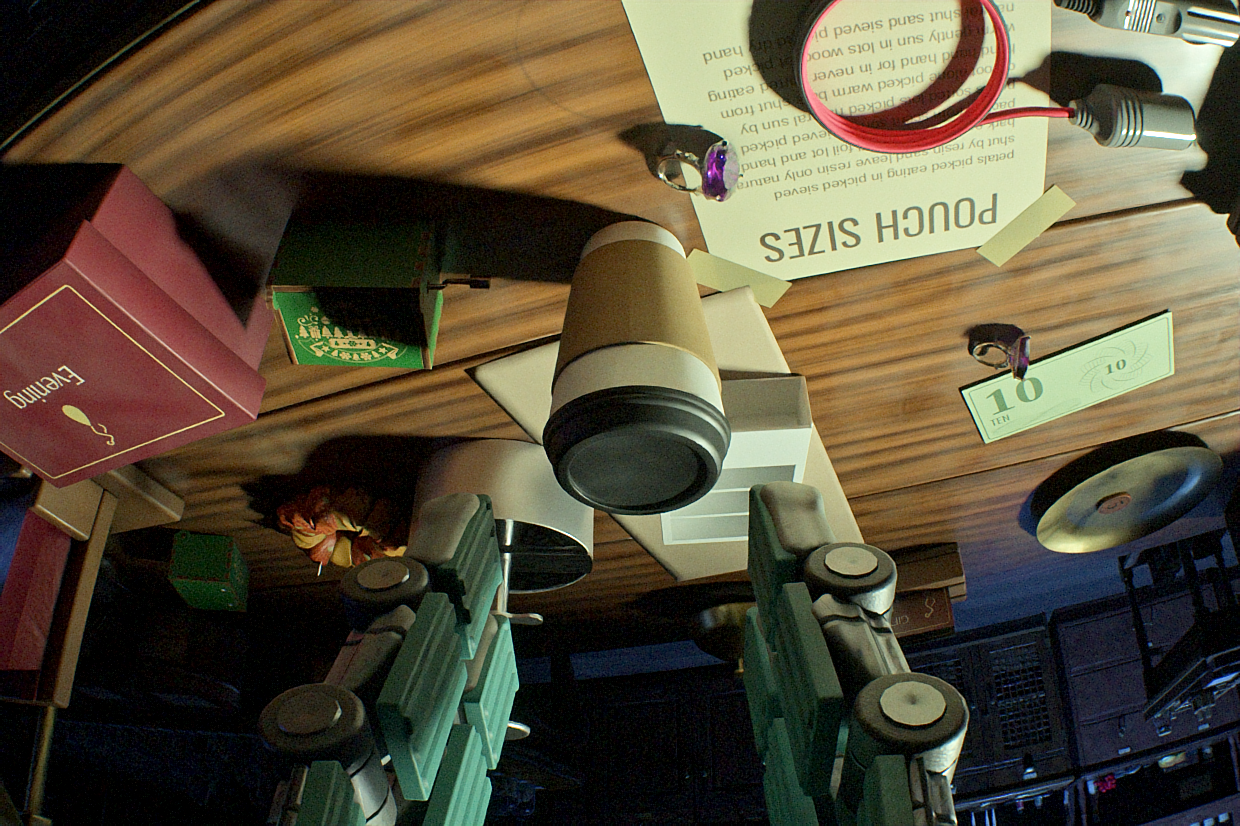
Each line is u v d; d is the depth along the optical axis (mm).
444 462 465
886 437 463
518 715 2228
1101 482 509
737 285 359
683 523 508
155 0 464
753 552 147
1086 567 3028
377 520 505
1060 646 3334
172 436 350
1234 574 3182
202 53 252
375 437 465
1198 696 1865
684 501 297
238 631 772
